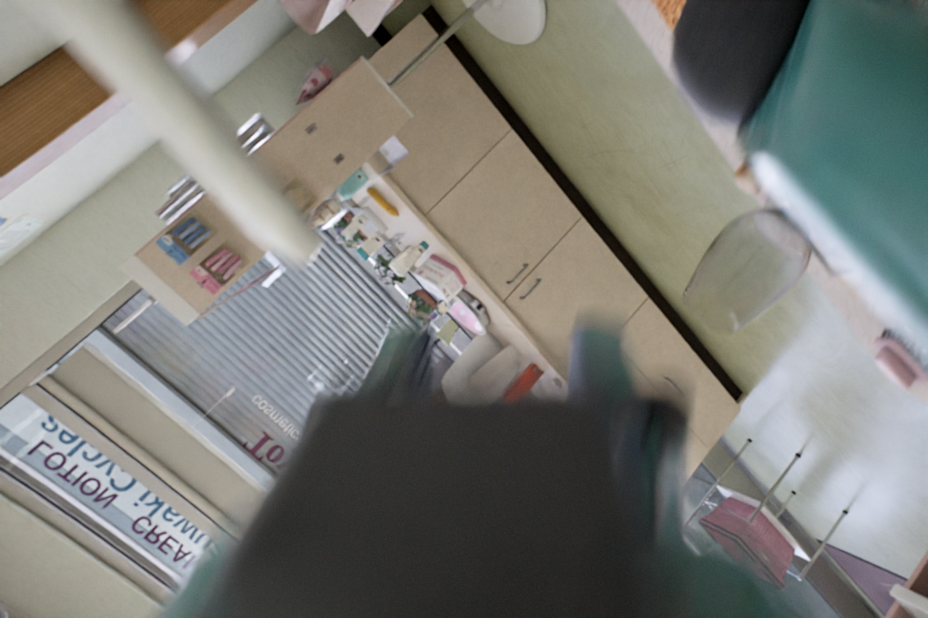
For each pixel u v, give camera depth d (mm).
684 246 2488
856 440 2695
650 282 2877
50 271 2458
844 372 2390
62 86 1279
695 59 275
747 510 3196
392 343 172
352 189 2455
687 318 2906
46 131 1271
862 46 222
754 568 73
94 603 2551
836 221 219
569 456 56
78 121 1291
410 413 64
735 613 67
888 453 2604
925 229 192
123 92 292
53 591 2504
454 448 58
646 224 2557
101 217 2510
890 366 826
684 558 75
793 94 236
